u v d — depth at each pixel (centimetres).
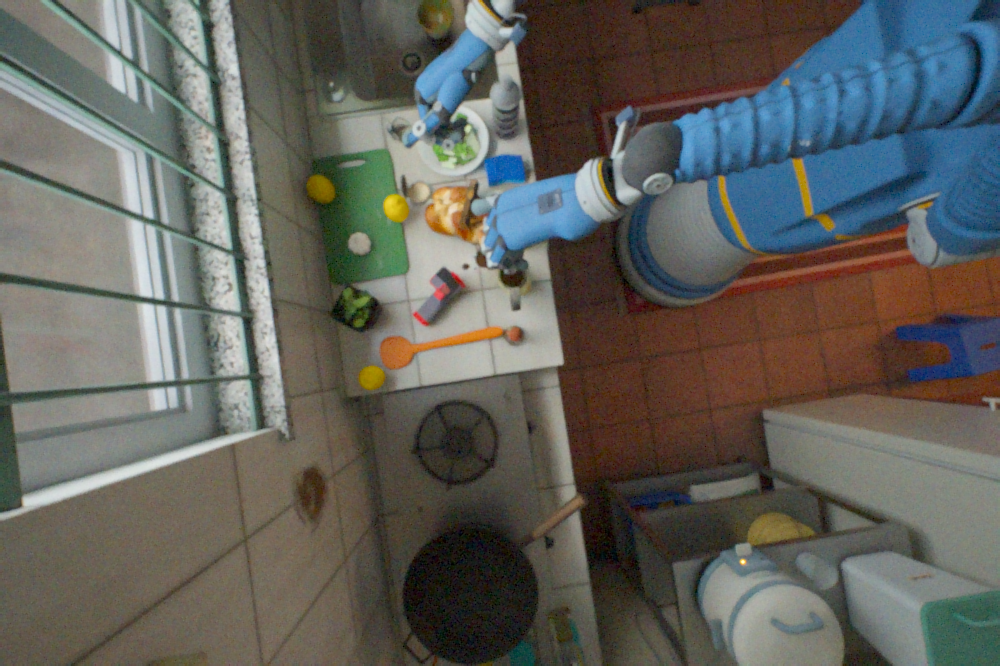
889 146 70.1
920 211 71.0
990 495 94.8
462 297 97.8
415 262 97.8
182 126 69.2
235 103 69.5
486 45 65.7
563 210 54.4
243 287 68.4
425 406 101.1
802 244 97.3
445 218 93.4
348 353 96.9
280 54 91.5
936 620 82.0
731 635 87.8
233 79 69.6
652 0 177.9
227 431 68.0
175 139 68.1
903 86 36.0
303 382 79.3
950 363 164.8
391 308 97.4
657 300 170.0
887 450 120.3
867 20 70.4
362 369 91.7
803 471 155.3
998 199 52.5
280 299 75.3
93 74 54.5
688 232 134.1
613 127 180.6
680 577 104.9
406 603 86.8
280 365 69.0
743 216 108.2
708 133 42.1
